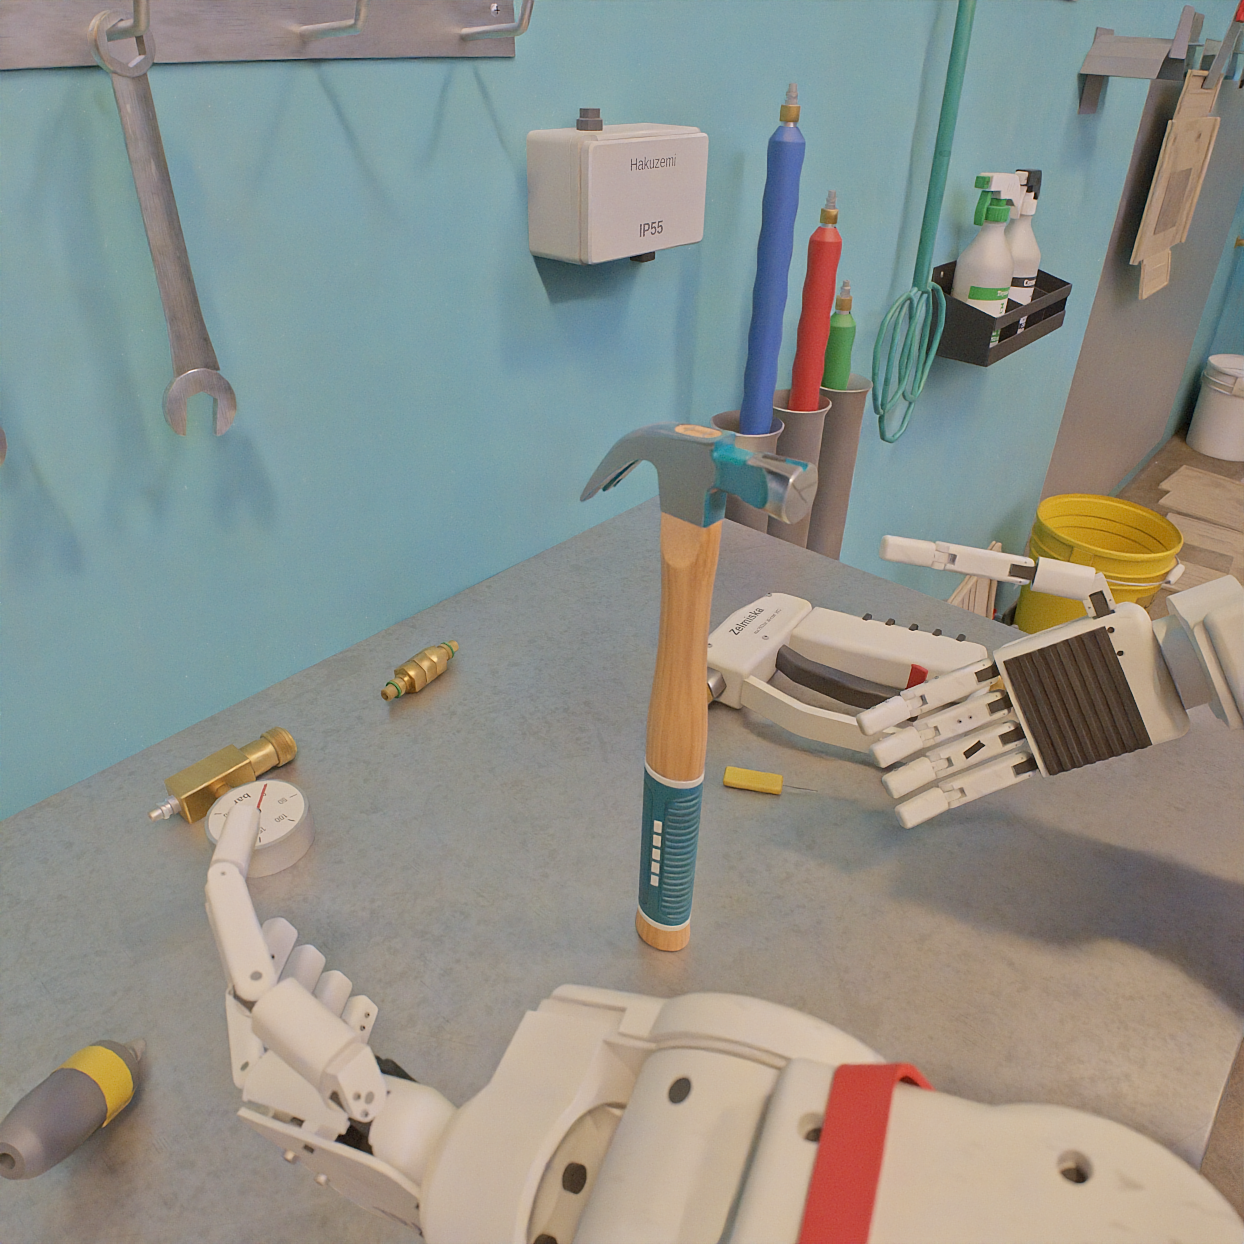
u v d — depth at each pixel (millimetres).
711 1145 223
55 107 470
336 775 626
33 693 581
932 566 527
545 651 756
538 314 797
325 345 651
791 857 572
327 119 588
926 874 561
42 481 538
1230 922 531
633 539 925
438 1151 272
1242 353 3664
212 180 548
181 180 534
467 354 753
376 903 535
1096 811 609
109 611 601
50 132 473
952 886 554
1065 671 509
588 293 834
